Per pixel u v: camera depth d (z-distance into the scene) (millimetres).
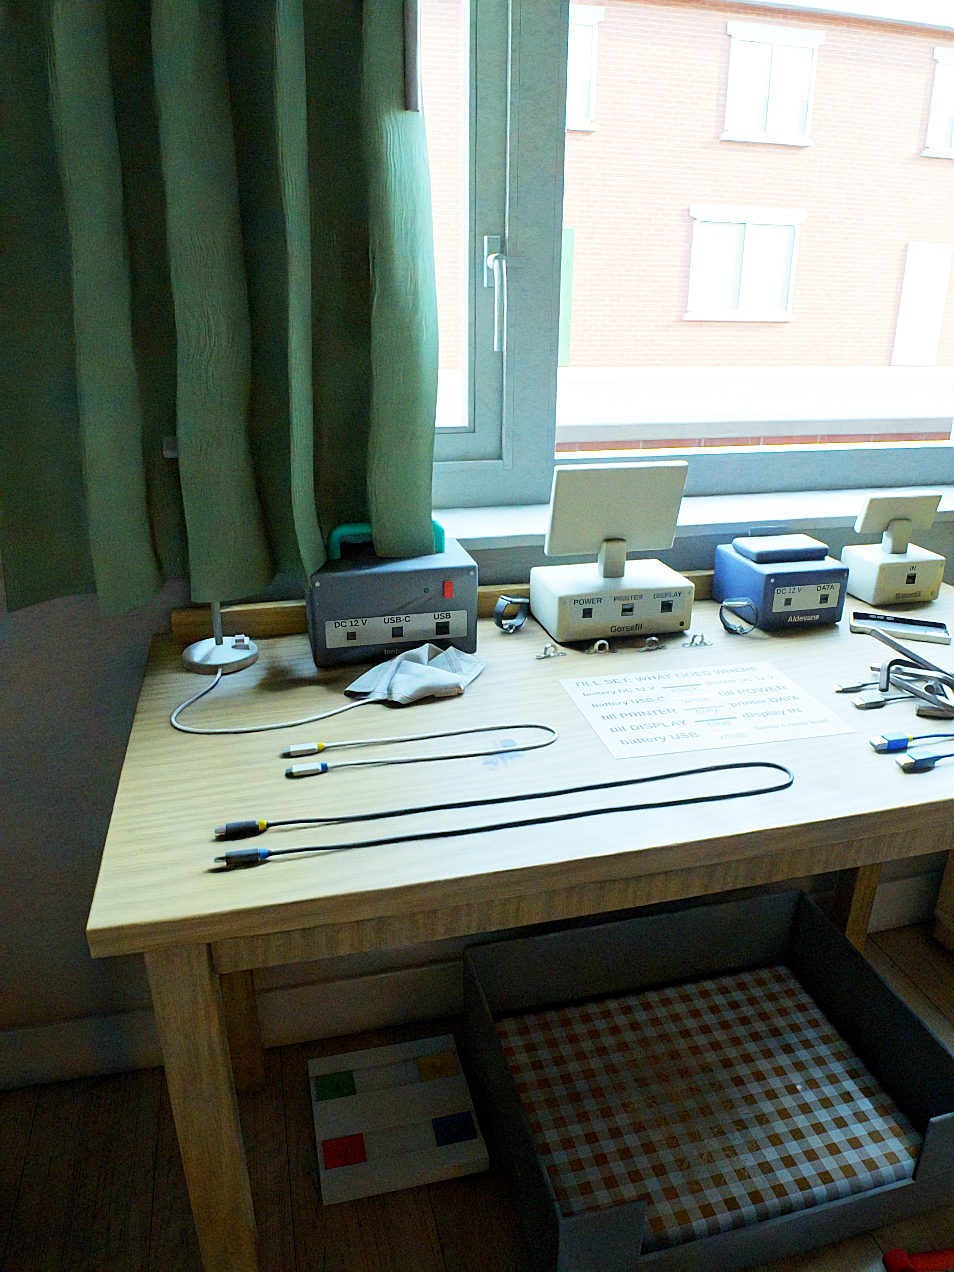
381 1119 1310
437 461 1353
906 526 1283
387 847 728
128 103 942
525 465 1373
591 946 1479
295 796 800
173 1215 1189
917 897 1738
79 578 1072
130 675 1202
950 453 1559
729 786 820
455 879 692
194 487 994
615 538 1169
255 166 969
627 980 1529
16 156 921
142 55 921
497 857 717
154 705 969
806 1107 1284
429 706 973
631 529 1167
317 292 1067
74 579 1070
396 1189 1231
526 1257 1143
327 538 1067
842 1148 1218
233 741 895
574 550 1164
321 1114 1316
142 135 952
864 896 1573
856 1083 1323
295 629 1170
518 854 721
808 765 856
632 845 733
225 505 1014
